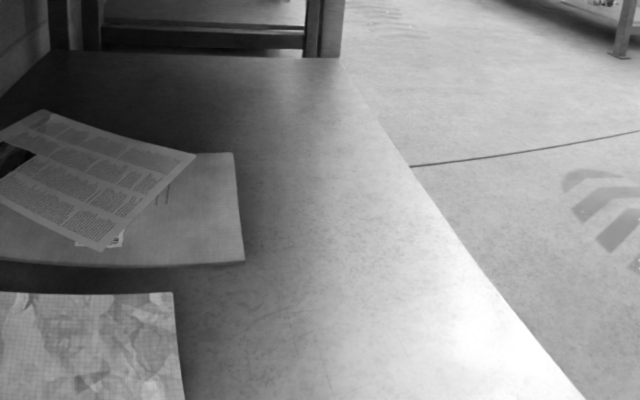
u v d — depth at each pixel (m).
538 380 0.279
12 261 0.249
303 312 0.321
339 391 0.250
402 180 0.562
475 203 0.800
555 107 1.337
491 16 2.606
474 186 0.858
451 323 0.337
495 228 0.729
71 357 0.195
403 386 0.264
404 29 2.029
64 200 0.352
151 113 0.593
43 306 0.224
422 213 0.498
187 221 0.391
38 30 0.734
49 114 0.500
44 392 0.154
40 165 0.387
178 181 0.452
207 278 0.329
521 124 1.186
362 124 0.704
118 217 0.361
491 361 0.297
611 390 0.401
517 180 0.899
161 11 1.123
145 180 0.434
